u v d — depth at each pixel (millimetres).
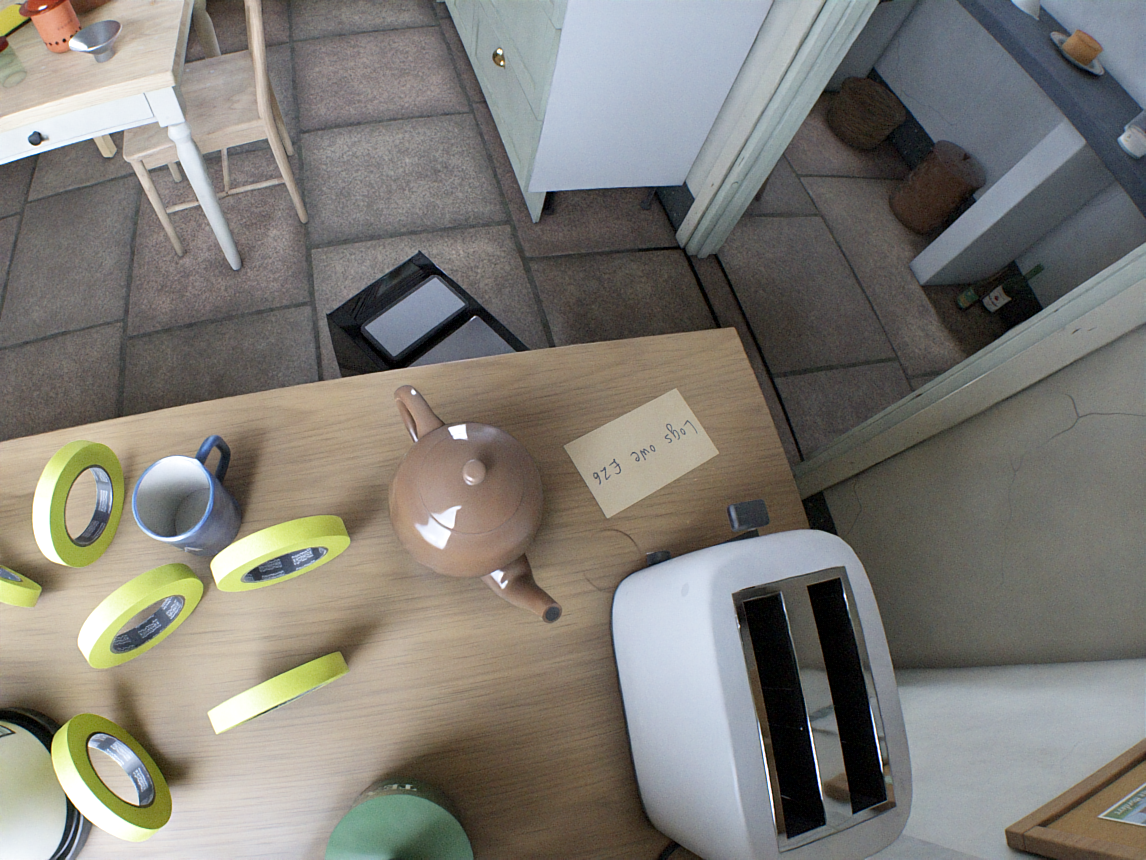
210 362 1658
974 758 528
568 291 1751
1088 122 1019
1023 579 779
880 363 1691
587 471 586
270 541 435
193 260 1791
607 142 1528
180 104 1159
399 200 1876
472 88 2105
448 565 469
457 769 488
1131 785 314
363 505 574
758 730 326
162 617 509
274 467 586
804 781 327
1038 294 1611
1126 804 295
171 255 1801
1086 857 269
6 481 578
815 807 313
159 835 460
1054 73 1079
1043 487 730
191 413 607
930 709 761
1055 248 1501
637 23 1151
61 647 518
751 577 361
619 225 1851
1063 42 1152
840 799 306
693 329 1710
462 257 1791
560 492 579
